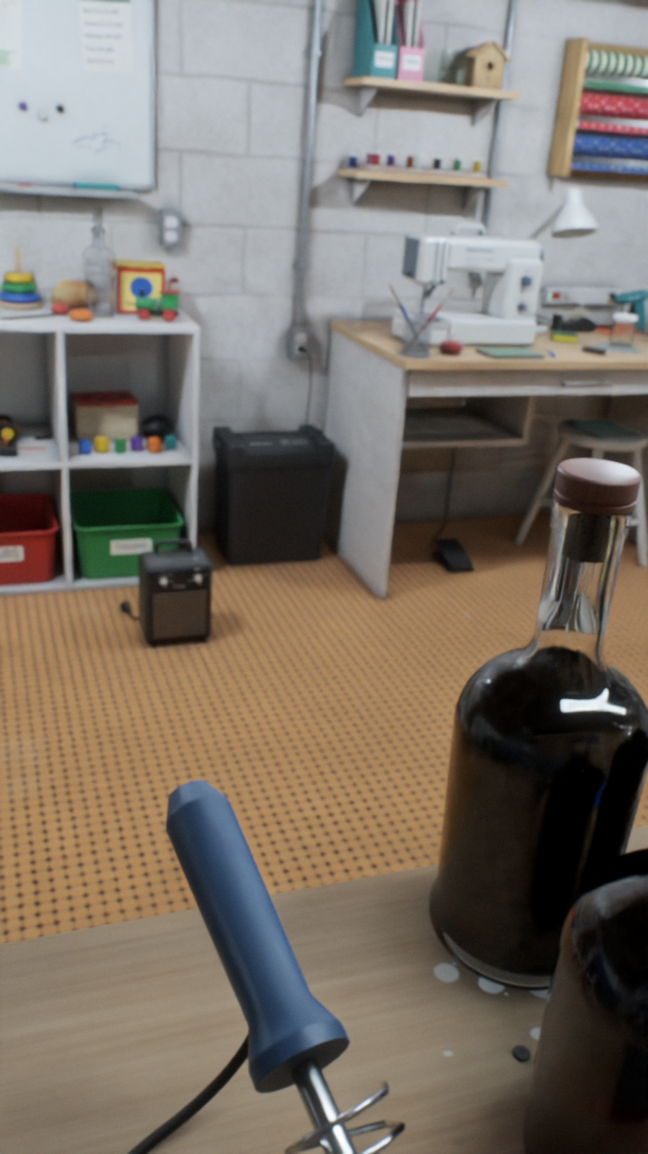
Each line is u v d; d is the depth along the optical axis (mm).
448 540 3318
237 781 2094
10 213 2798
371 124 3025
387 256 3211
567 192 2952
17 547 2808
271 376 3246
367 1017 445
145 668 2508
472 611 2959
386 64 2805
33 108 2698
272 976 309
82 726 2245
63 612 2763
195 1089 405
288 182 3014
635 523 3325
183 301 3055
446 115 3089
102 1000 443
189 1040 427
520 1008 456
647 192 3424
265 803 2032
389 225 3171
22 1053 415
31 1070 408
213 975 461
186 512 2991
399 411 2756
